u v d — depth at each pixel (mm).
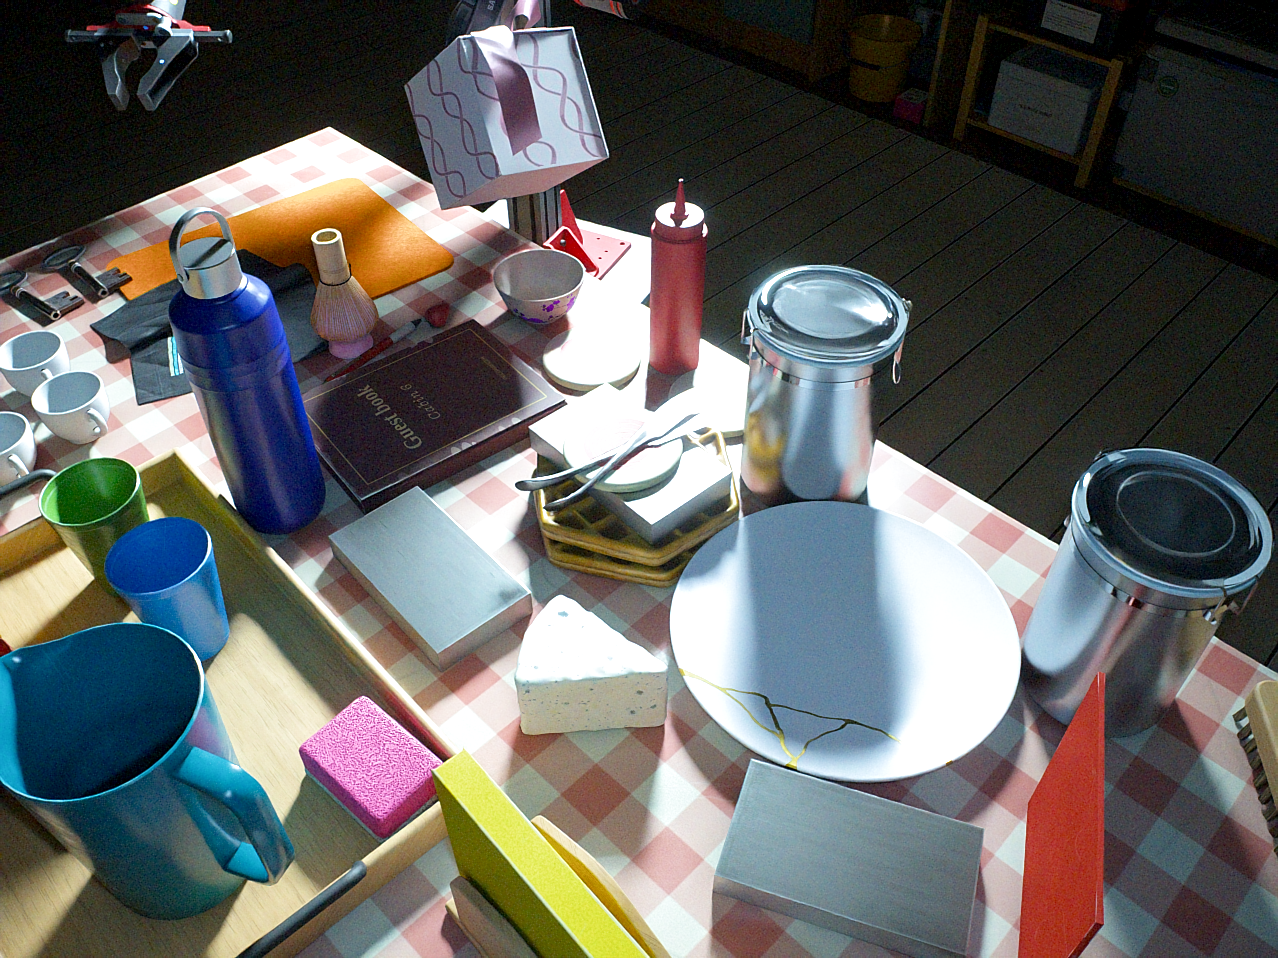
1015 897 690
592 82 3307
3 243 2649
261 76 3351
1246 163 2463
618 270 1708
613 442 898
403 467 949
